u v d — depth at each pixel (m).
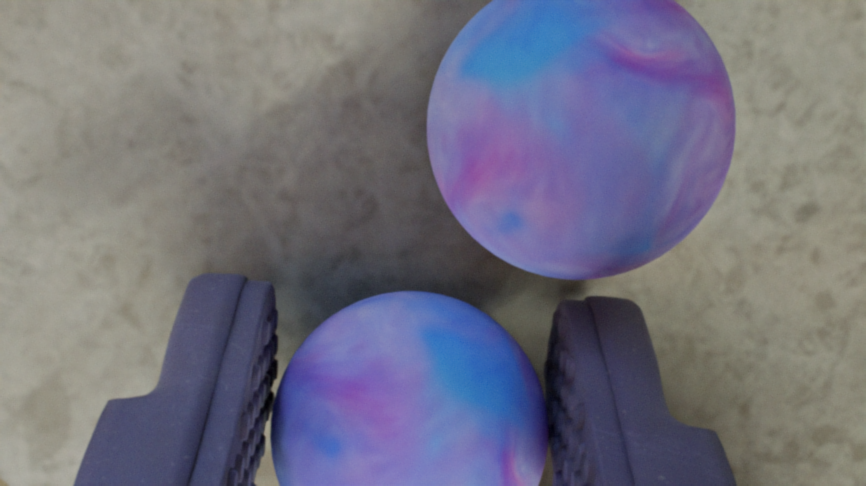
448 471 0.116
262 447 0.128
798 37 0.140
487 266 0.147
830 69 0.142
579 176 0.105
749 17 0.138
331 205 0.141
